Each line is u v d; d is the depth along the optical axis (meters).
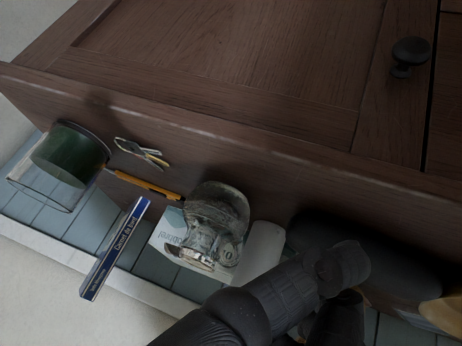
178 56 0.338
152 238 0.456
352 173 0.220
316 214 0.282
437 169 0.229
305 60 0.317
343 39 0.329
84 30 0.367
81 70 0.327
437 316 0.360
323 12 0.358
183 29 0.363
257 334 0.075
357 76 0.298
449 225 0.225
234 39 0.345
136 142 0.322
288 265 0.094
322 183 0.244
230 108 0.280
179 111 0.266
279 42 0.336
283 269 0.092
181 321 0.075
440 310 0.358
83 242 0.663
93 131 0.343
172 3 0.396
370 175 0.218
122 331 0.569
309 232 0.273
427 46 0.256
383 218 0.254
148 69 0.318
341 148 0.246
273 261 0.347
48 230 0.686
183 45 0.347
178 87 0.300
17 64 0.341
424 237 0.254
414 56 0.254
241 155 0.257
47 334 0.577
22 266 0.652
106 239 0.662
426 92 0.270
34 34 0.771
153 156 0.328
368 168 0.221
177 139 0.279
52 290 0.620
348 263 0.103
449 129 0.247
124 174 0.430
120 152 0.367
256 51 0.331
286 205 0.308
